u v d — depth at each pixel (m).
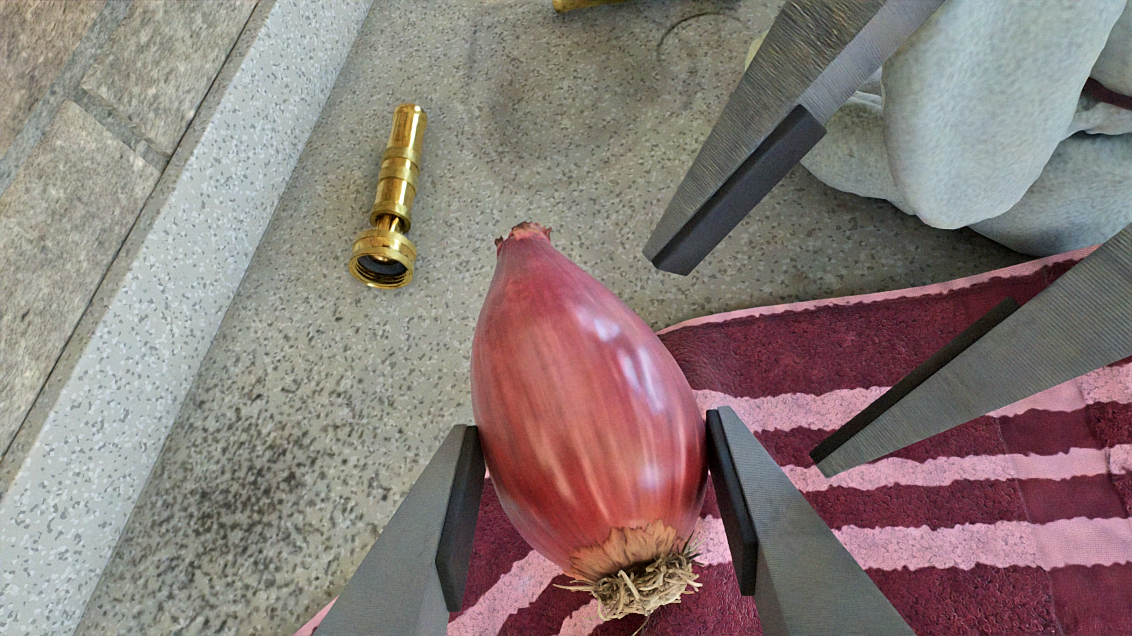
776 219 0.366
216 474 0.384
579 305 0.118
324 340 0.405
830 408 0.312
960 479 0.287
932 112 0.200
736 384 0.326
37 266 0.342
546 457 0.106
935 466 0.291
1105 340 0.077
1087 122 0.250
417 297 0.402
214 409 0.404
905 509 0.287
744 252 0.362
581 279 0.126
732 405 0.317
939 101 0.198
